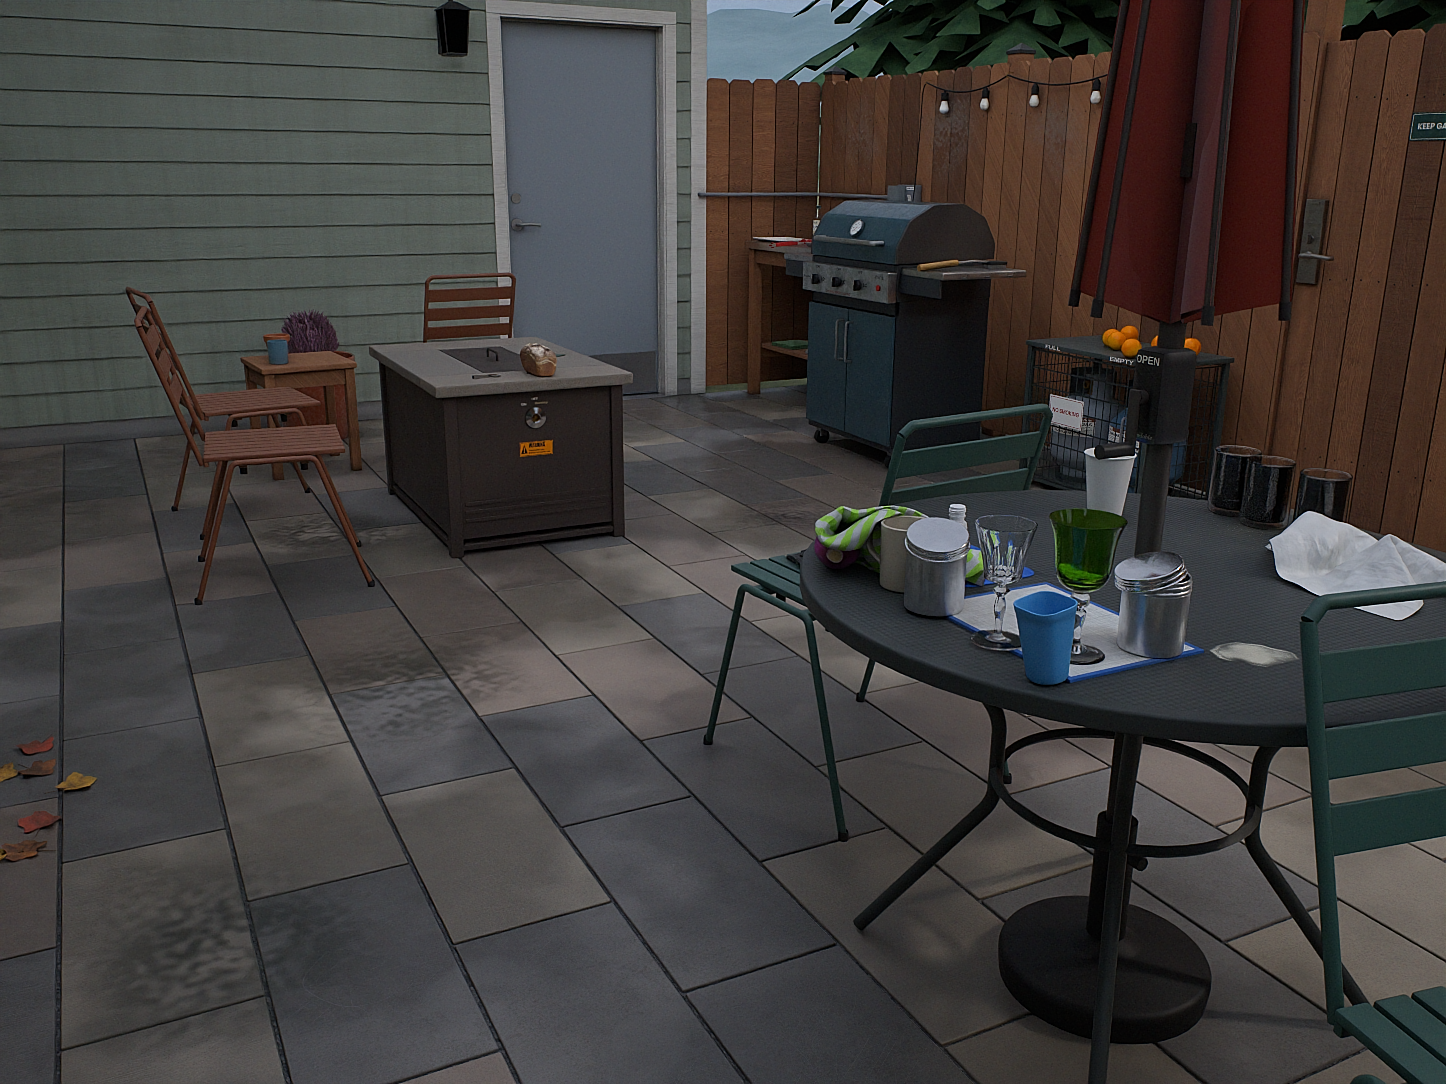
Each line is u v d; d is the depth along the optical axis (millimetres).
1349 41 4344
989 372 6282
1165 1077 1878
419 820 2592
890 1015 2009
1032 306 5936
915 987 2078
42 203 5708
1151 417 1797
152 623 3683
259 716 3072
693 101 6995
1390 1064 1264
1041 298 5873
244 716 3071
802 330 7714
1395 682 1371
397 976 2094
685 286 7279
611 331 7222
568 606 3857
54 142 5666
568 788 2731
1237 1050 1937
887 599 1788
